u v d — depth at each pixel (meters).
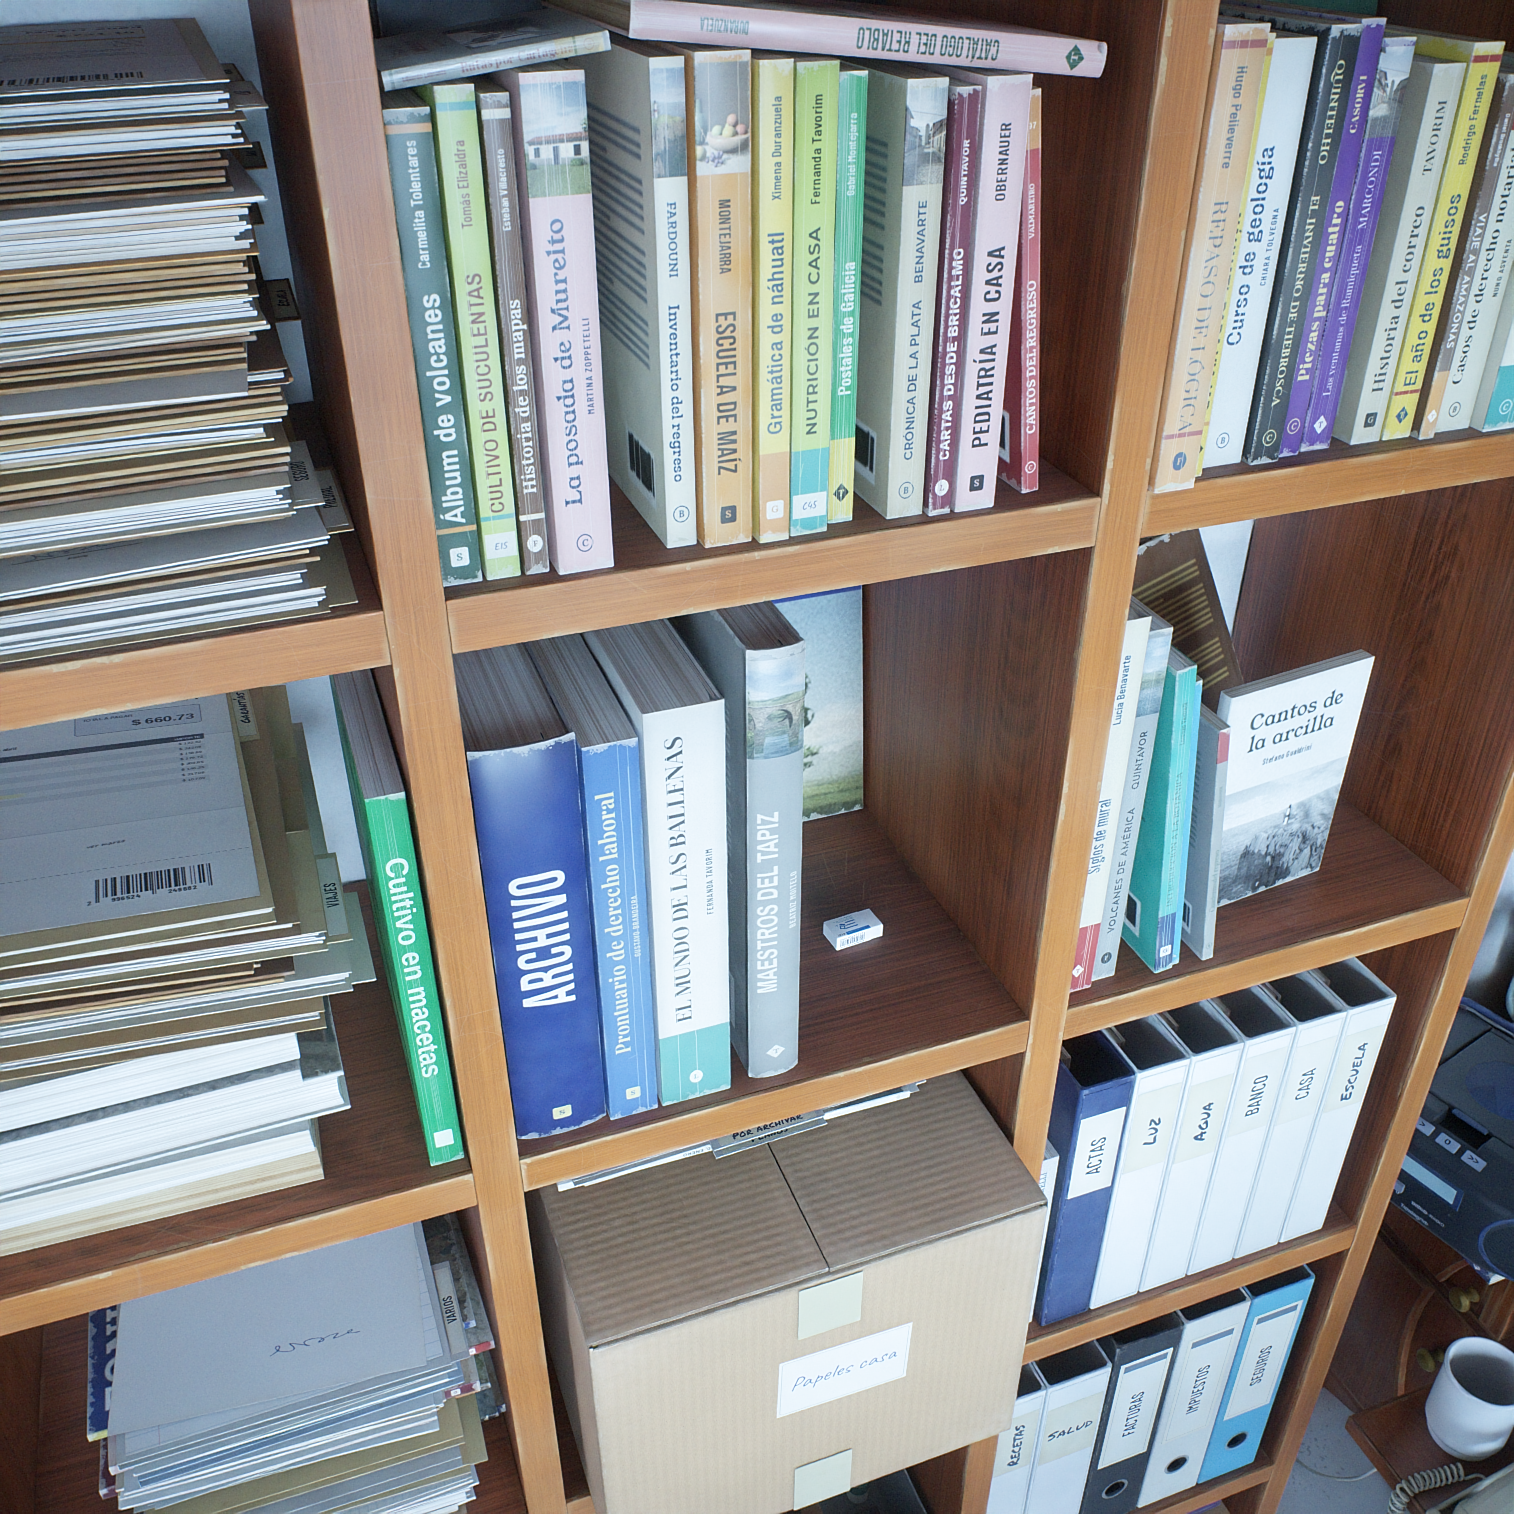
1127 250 0.743
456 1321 1.049
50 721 0.664
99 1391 1.019
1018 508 0.798
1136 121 0.715
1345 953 1.120
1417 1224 1.645
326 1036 0.890
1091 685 0.880
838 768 1.222
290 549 0.652
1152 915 1.044
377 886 0.830
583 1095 0.928
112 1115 0.816
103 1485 1.016
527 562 0.725
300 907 0.810
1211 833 1.009
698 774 0.827
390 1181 0.904
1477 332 0.870
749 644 0.814
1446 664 1.119
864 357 0.771
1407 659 1.158
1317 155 0.760
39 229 0.573
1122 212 0.740
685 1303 0.960
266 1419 0.976
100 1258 0.854
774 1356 1.011
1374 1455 1.464
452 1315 1.053
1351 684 1.070
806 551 0.760
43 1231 0.855
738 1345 0.989
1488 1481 1.394
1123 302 0.755
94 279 0.587
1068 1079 1.127
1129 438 0.795
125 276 0.591
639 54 0.639
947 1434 1.151
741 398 0.718
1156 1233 1.255
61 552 0.645
